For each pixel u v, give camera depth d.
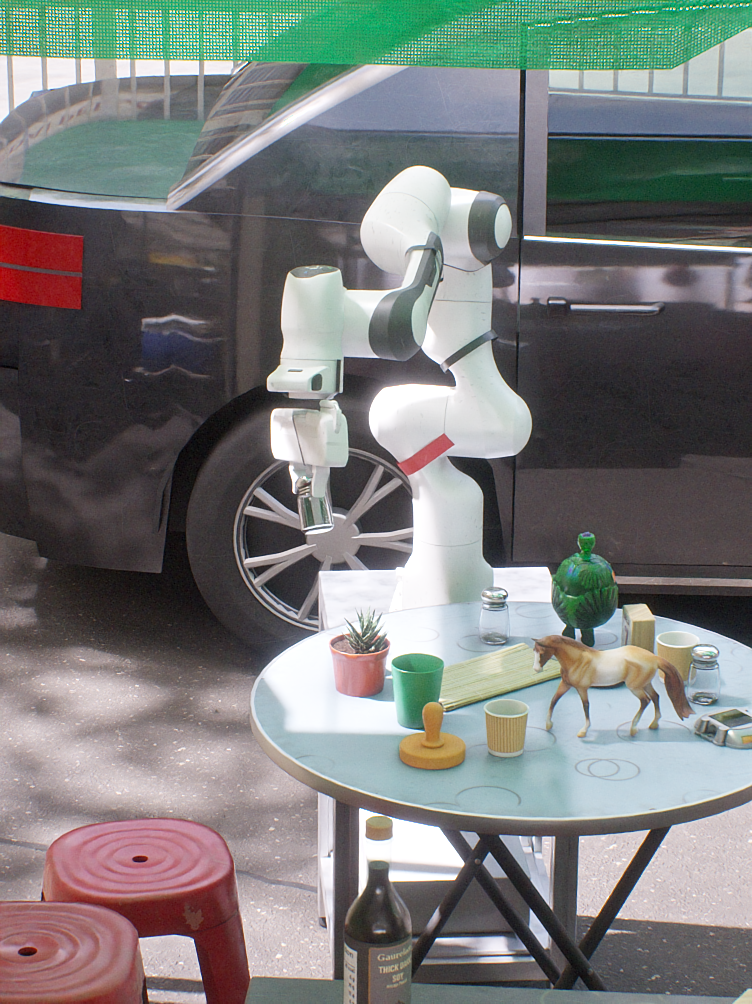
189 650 6.109
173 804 5.354
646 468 5.764
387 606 4.543
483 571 4.459
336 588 4.620
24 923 3.540
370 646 3.992
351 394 5.808
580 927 4.886
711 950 4.812
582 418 5.730
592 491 5.788
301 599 5.980
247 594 5.914
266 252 5.700
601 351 5.689
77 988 3.375
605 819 3.603
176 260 5.725
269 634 5.934
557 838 4.409
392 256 4.071
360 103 5.685
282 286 5.708
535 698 3.978
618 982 4.701
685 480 5.772
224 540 5.874
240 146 5.719
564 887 4.446
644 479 5.773
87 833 4.210
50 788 5.419
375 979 2.965
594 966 4.753
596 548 5.846
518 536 5.839
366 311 3.904
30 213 5.806
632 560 5.857
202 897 4.036
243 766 5.525
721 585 5.884
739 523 5.809
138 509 5.905
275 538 5.937
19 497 5.984
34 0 4.193
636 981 4.705
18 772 5.489
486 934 4.540
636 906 4.964
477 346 4.331
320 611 4.681
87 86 6.974
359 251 5.684
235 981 4.090
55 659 6.052
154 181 5.912
